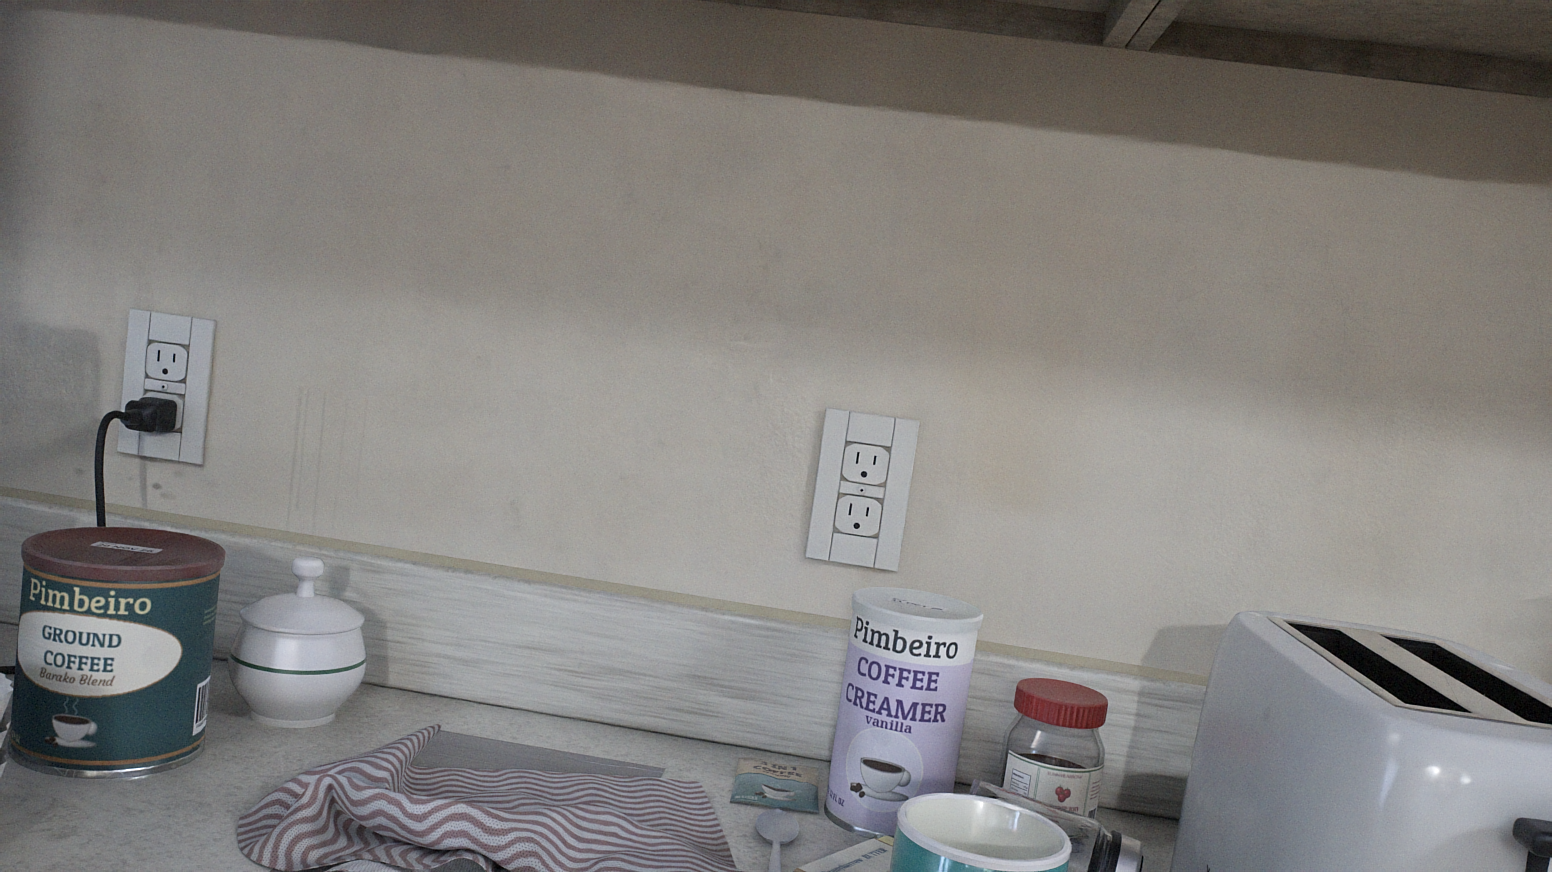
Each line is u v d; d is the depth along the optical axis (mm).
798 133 995
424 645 1039
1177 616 995
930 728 872
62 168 1058
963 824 697
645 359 1021
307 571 943
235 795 812
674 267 1013
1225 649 783
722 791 927
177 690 832
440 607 1035
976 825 697
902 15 974
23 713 812
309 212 1040
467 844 730
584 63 1007
